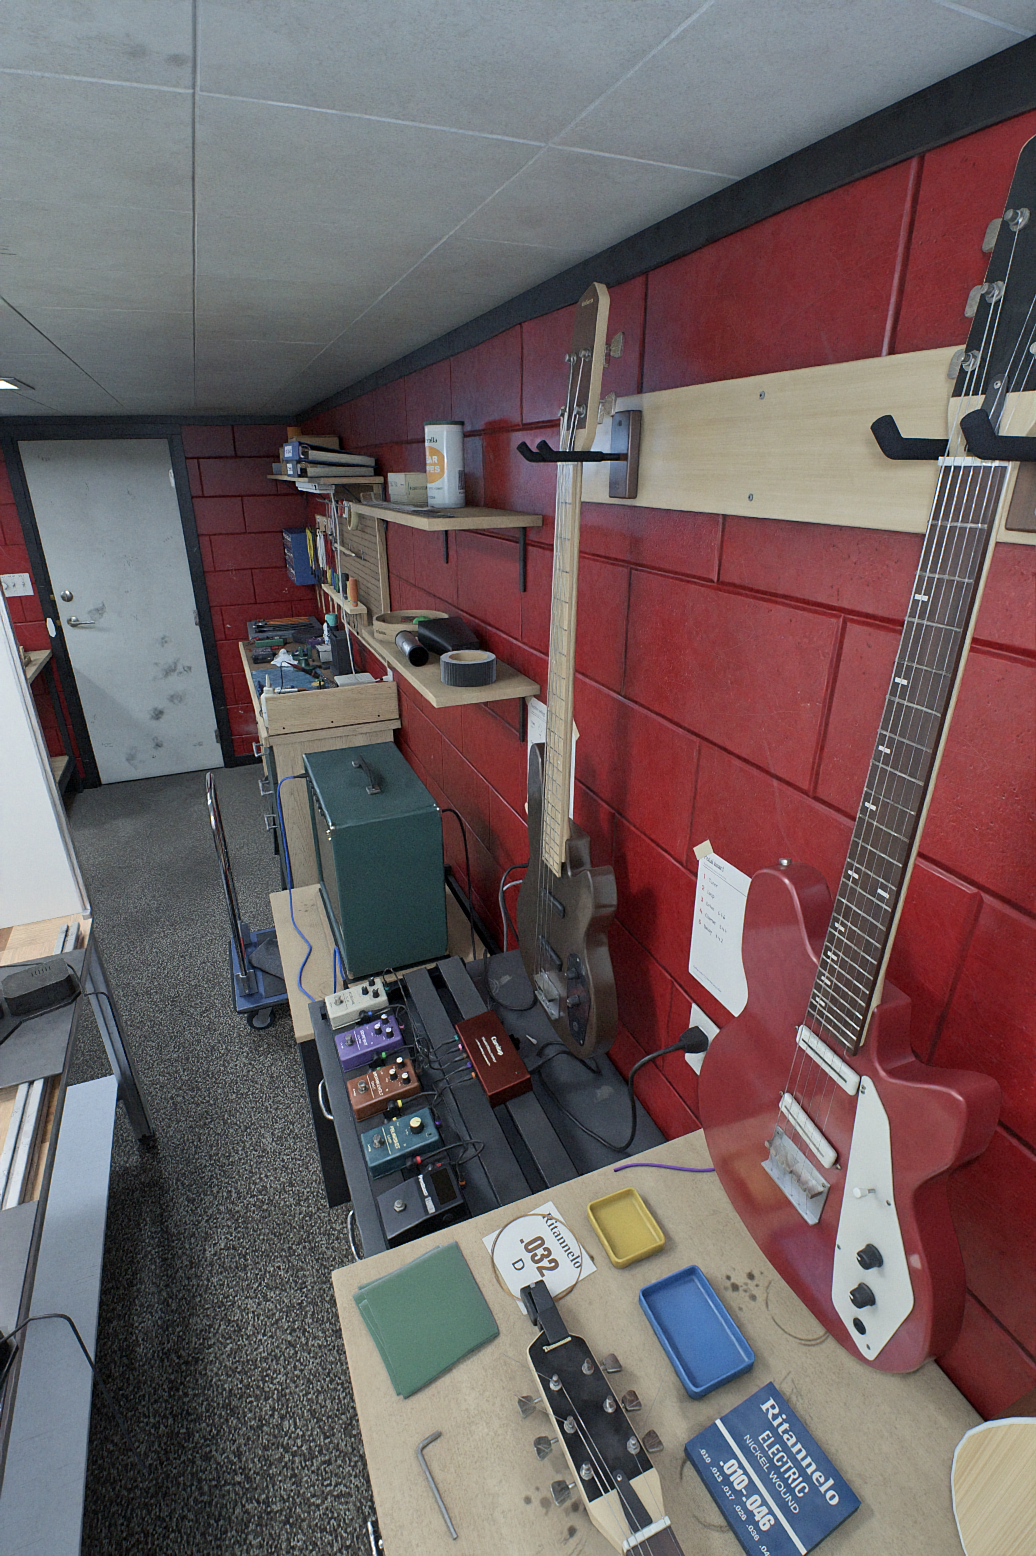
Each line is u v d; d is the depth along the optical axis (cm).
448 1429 67.7
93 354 172.7
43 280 104.7
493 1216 88.0
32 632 383.8
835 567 69.8
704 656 91.5
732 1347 73.8
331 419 299.7
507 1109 120.6
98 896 317.0
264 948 252.1
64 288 109.9
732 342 77.5
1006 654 55.5
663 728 103.0
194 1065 226.5
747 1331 75.5
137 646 406.6
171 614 407.2
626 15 44.4
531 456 93.6
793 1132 69.7
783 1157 69.6
